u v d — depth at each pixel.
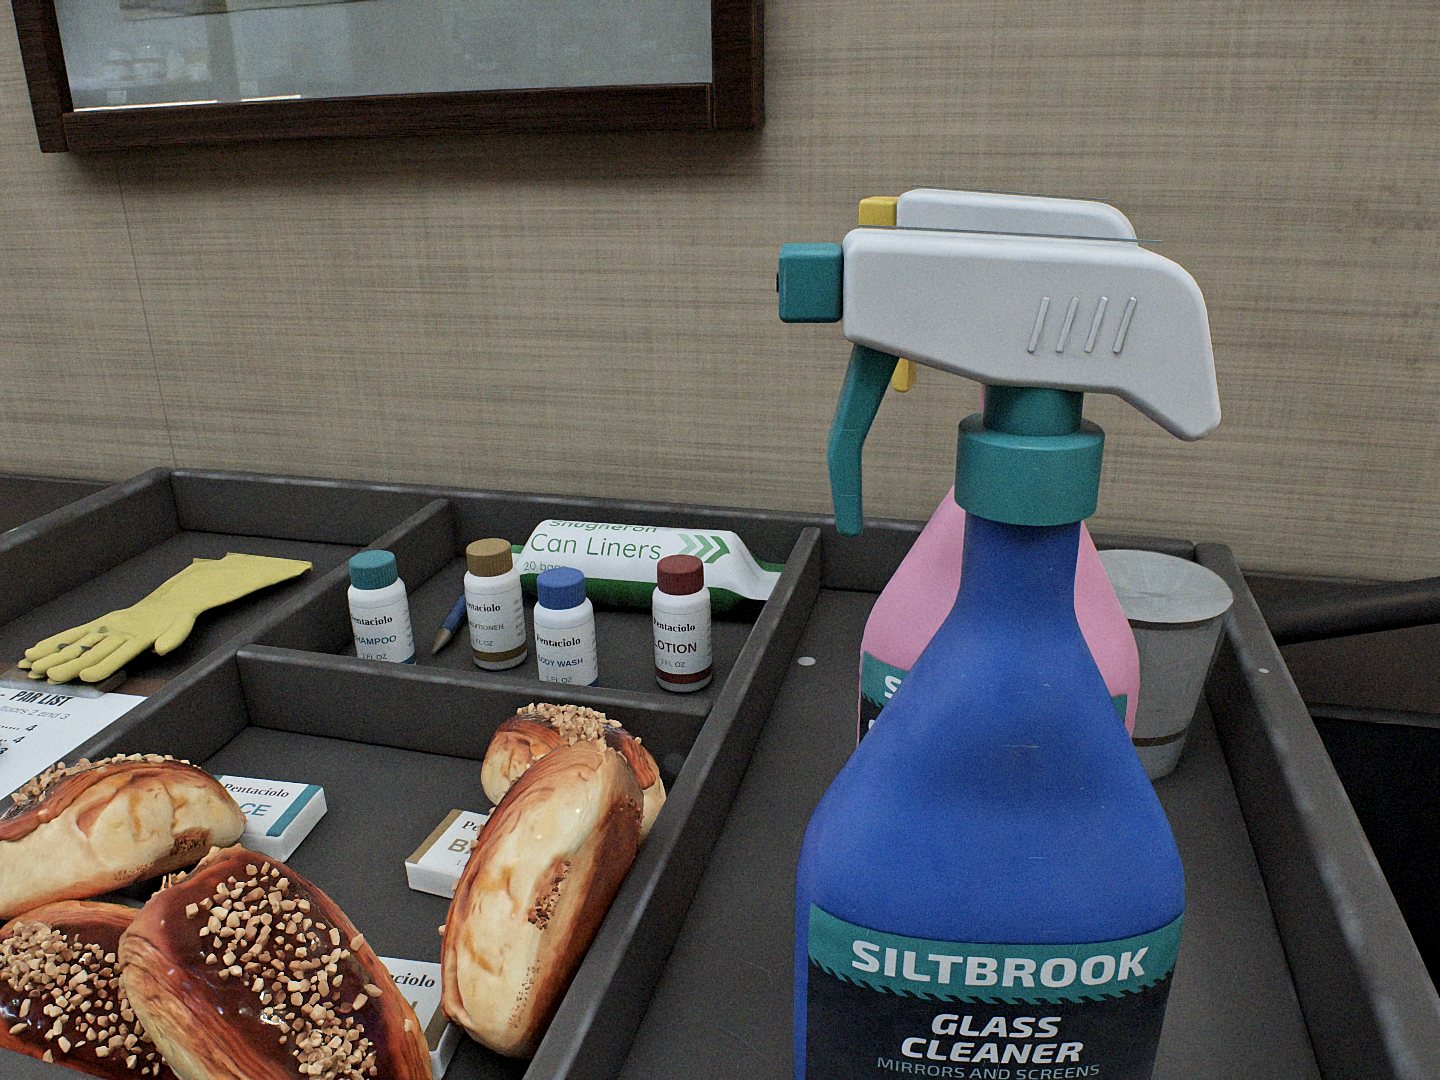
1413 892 0.643
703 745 0.447
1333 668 0.681
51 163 0.797
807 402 0.715
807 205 0.668
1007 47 0.606
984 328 0.222
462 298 0.751
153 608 0.645
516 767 0.422
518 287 0.737
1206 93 0.588
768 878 0.434
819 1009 0.287
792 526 0.686
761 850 0.451
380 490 0.758
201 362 0.828
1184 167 0.605
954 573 0.379
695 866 0.421
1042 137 0.619
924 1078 0.281
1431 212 0.580
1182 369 0.222
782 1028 0.361
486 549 0.584
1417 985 0.305
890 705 0.273
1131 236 0.327
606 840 0.347
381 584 0.570
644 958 0.360
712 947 0.398
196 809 0.398
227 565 0.722
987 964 0.264
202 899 0.294
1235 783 0.488
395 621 0.578
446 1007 0.329
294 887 0.309
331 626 0.615
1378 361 0.615
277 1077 0.276
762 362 0.713
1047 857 0.257
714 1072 0.344
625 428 0.756
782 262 0.225
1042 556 0.239
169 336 0.827
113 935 0.321
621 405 0.750
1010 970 0.264
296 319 0.792
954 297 0.221
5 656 0.626
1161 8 0.578
